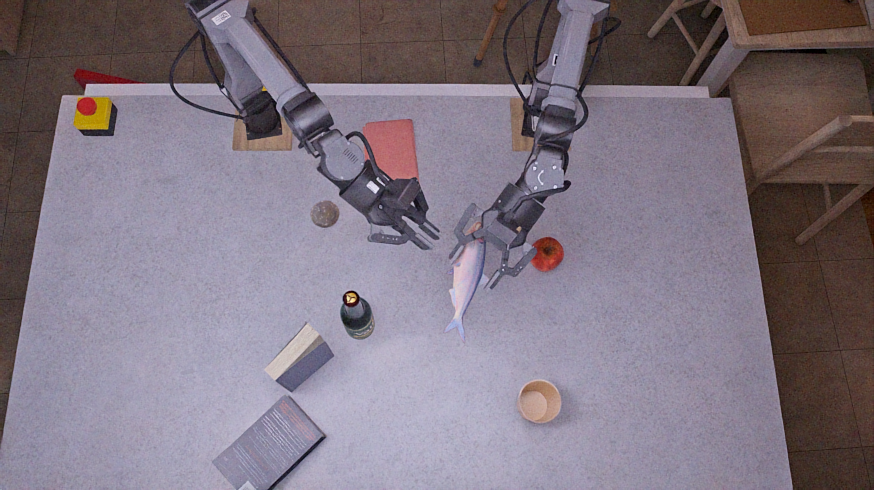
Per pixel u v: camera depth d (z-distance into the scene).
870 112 2.024
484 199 1.514
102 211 1.490
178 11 2.621
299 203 1.504
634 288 1.457
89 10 2.617
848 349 2.257
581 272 1.466
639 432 1.365
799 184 2.440
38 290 1.433
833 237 2.380
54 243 1.466
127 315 1.420
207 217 1.490
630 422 1.371
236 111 1.557
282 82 1.083
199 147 1.542
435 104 1.585
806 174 1.957
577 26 1.143
